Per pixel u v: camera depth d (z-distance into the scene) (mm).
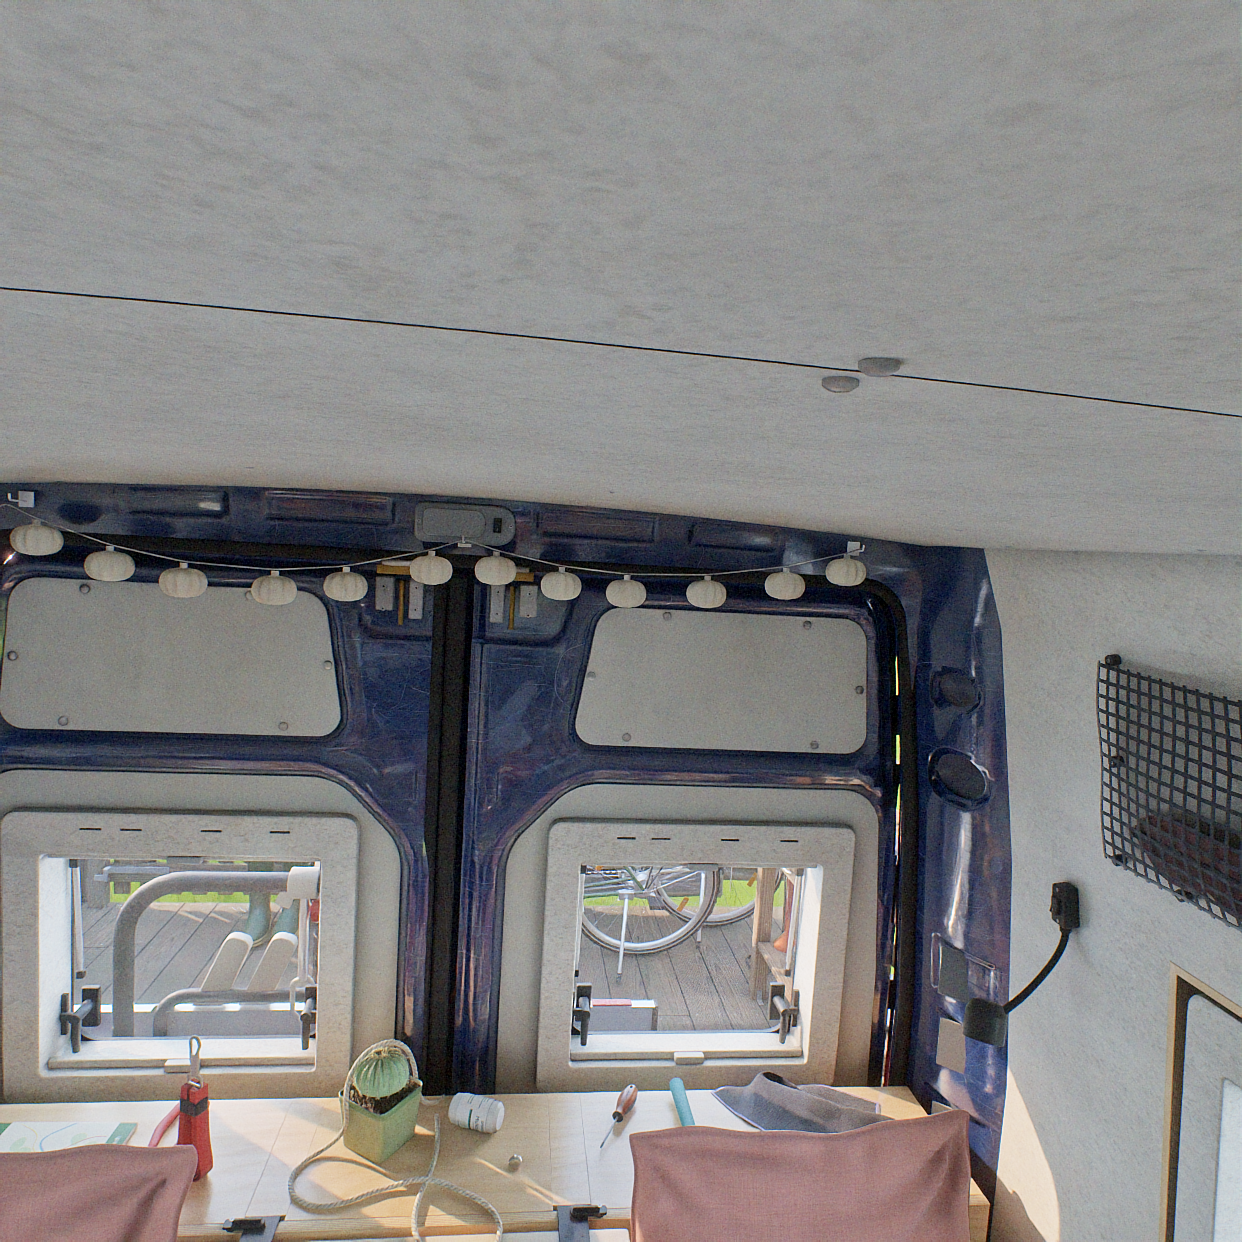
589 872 3725
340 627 1318
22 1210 978
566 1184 1181
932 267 152
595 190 130
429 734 1352
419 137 116
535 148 117
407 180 131
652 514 1307
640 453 489
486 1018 1408
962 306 174
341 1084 1391
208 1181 1147
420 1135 1259
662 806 1433
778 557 1348
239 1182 1149
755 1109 1346
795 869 1540
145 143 124
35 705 1287
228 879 1502
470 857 1391
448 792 1365
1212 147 103
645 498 933
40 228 165
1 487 1193
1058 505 564
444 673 1352
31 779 1308
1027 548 1074
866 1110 1375
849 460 442
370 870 1385
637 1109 1347
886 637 1464
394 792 1357
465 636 1409
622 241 151
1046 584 1079
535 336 245
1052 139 104
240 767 1321
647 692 1399
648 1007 1684
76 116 117
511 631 1370
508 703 1367
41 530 1147
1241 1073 862
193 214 152
